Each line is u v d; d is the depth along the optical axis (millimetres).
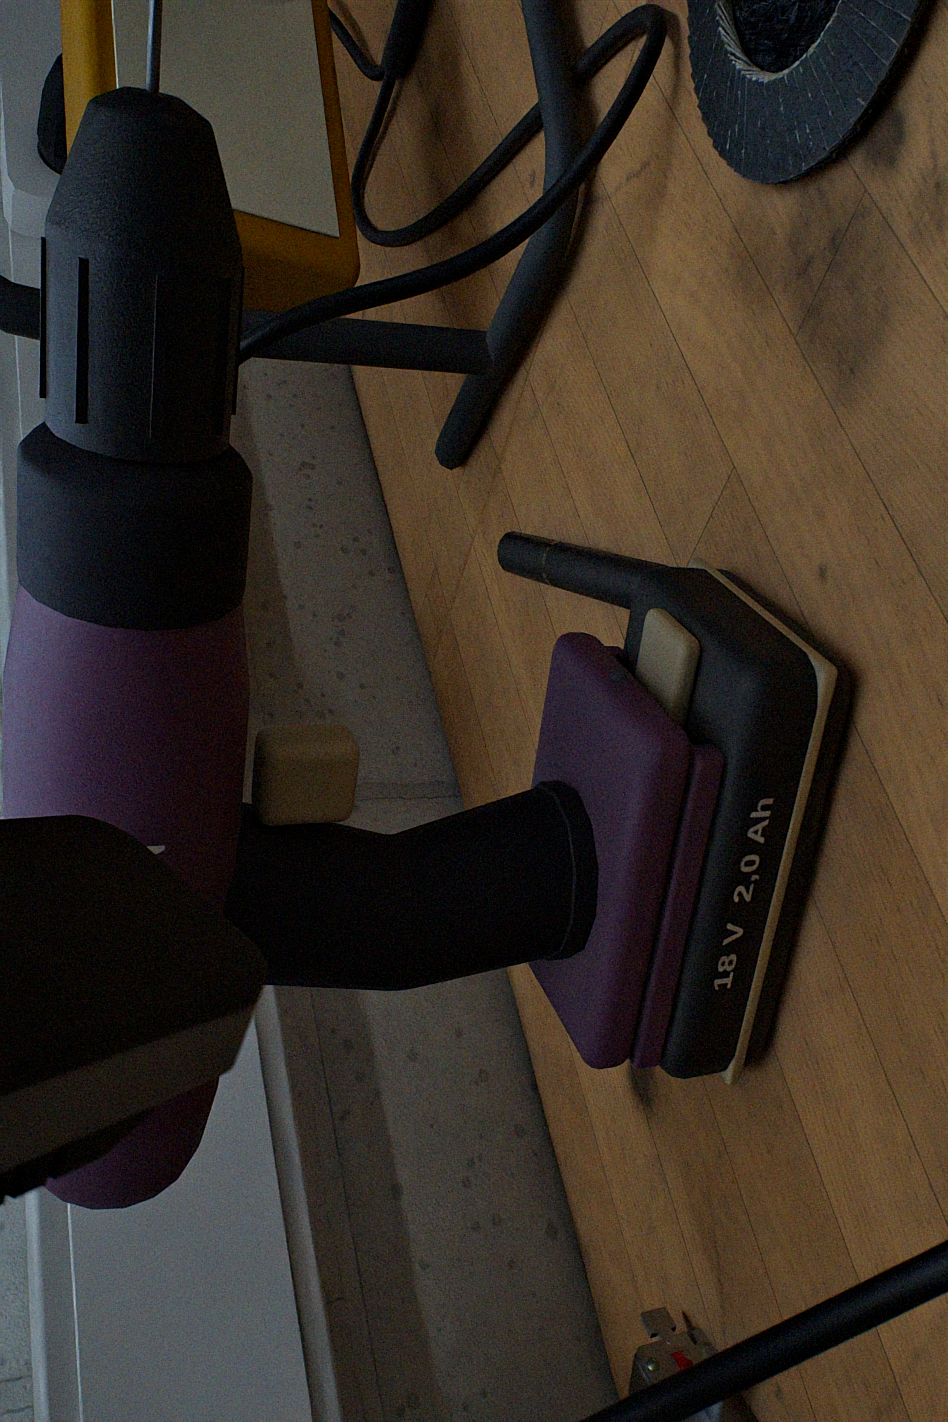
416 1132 518
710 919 354
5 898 84
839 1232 359
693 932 357
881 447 338
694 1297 430
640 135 452
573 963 366
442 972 343
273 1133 451
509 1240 506
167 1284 408
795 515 373
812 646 349
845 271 351
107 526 252
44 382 260
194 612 266
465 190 587
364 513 718
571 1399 480
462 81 605
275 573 666
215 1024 90
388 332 519
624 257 464
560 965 374
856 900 350
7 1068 69
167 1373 394
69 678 263
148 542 255
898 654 333
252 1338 409
